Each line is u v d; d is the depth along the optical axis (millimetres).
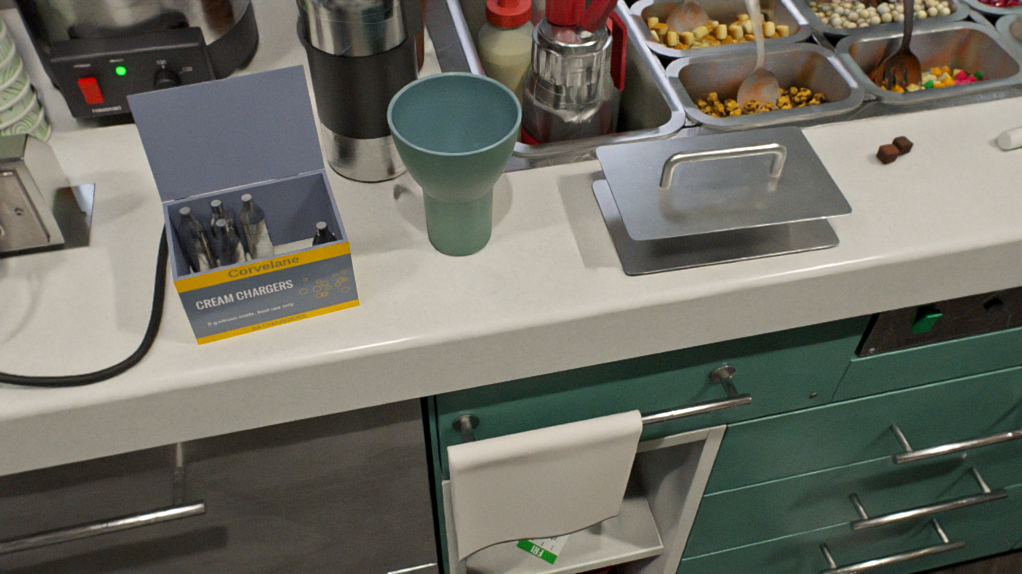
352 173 740
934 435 1011
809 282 701
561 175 761
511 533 861
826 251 706
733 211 677
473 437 753
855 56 904
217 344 635
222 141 624
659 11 941
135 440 648
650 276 685
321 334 643
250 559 853
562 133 797
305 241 698
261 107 621
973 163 780
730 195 689
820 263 698
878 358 854
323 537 856
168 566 827
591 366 751
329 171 759
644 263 688
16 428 608
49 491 701
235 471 741
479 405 754
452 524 898
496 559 1081
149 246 698
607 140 785
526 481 789
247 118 622
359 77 667
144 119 600
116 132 788
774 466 973
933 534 1248
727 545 1105
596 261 695
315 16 638
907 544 1253
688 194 689
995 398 977
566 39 747
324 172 658
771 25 912
